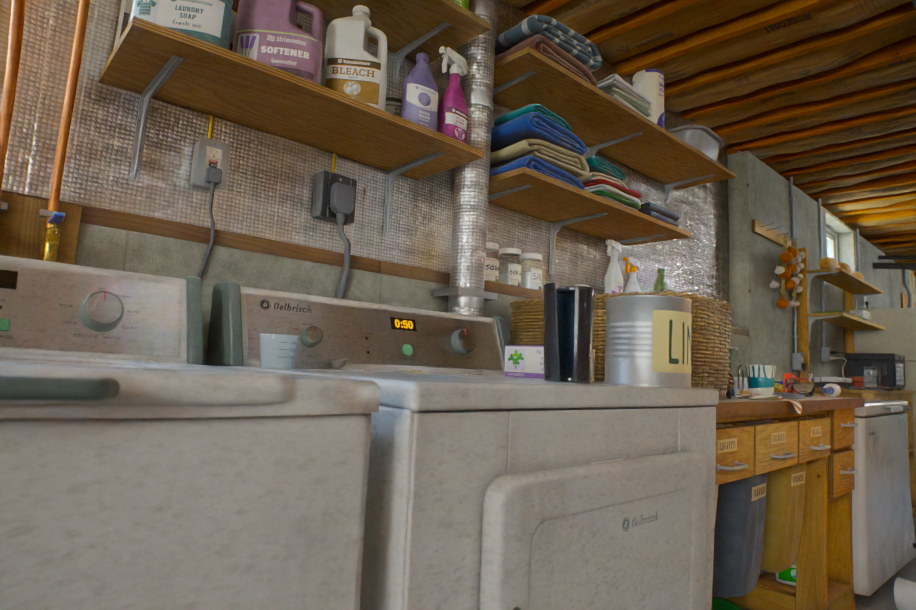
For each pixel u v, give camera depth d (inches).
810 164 138.19
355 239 63.92
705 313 54.81
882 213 178.44
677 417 39.04
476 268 63.81
